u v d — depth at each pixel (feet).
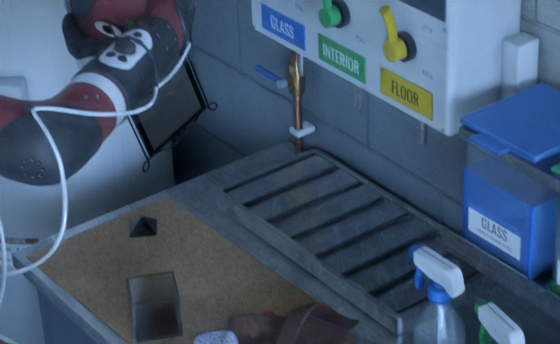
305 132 9.490
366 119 9.040
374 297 8.121
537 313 8.132
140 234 8.921
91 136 6.504
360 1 7.815
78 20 7.711
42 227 9.875
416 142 8.704
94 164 9.762
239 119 10.289
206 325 8.154
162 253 8.767
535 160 6.913
